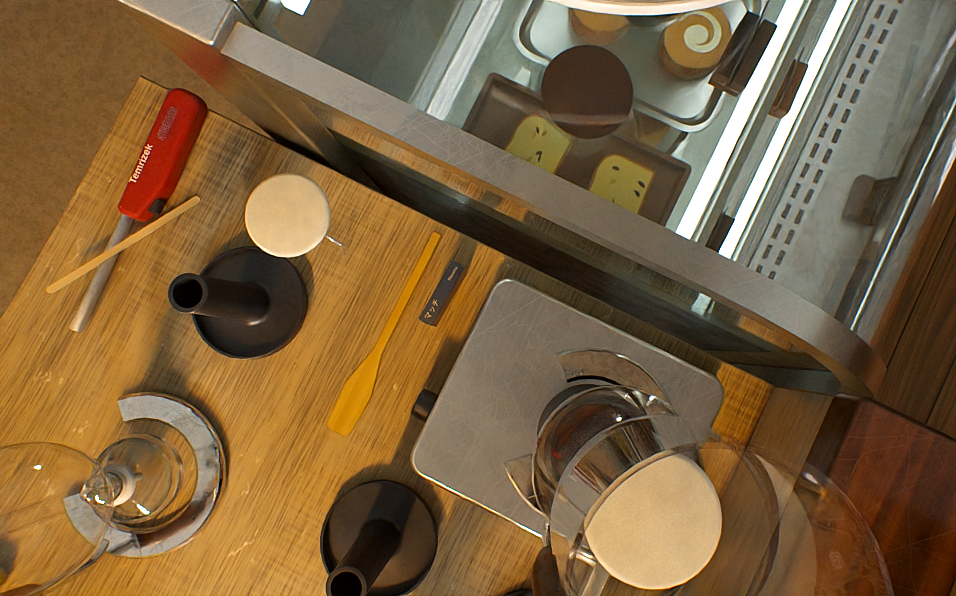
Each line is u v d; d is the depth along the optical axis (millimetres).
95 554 536
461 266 530
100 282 554
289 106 468
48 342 565
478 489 499
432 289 565
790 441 481
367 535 503
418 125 362
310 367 560
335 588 445
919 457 392
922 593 385
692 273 353
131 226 573
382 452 553
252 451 554
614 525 266
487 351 508
